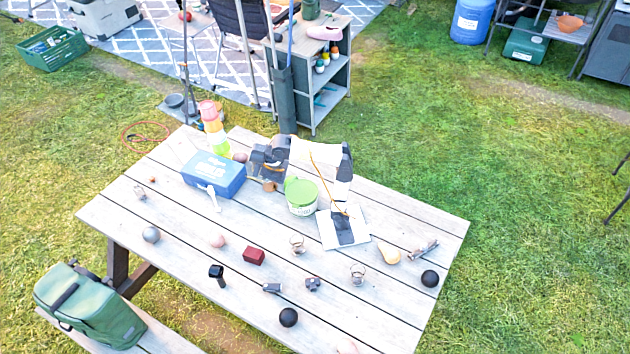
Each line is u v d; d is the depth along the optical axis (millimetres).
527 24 4084
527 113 3459
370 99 3573
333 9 4657
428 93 3629
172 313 2298
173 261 1687
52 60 3813
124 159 3097
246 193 1927
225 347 2175
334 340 1475
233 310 1549
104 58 4005
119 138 3252
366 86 3704
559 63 3946
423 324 1513
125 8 4285
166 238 1761
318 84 3024
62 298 1501
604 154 3106
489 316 2279
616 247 2587
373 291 1601
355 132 3297
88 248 2579
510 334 2199
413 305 1562
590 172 3008
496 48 4117
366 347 1458
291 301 1576
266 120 3388
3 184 2932
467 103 3489
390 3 4643
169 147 2131
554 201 2832
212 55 4036
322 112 3291
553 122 3383
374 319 1526
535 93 3642
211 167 1911
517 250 2573
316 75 3100
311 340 1475
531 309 2303
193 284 1619
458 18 4037
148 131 3305
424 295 1589
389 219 1830
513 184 2920
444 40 4193
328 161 1444
